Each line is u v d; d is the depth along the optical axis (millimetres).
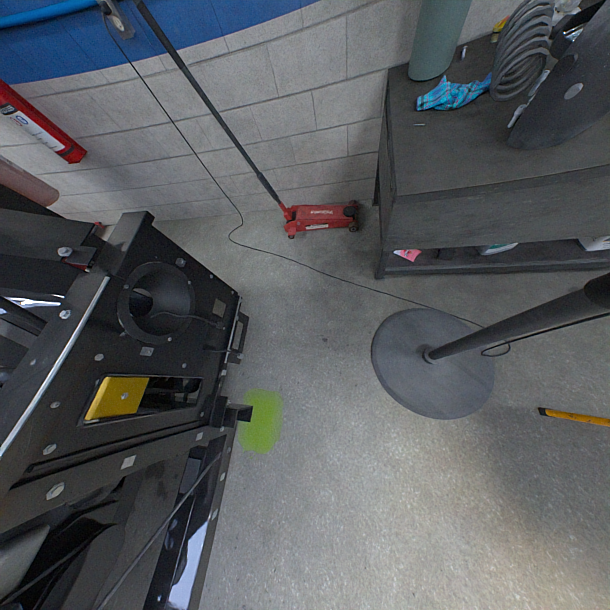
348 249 1704
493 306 1309
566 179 703
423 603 944
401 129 918
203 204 2106
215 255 2010
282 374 1426
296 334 1516
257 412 1365
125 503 962
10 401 342
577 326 1190
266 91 1246
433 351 1104
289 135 1444
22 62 1314
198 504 739
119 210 2321
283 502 1158
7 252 420
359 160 1558
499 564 941
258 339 1567
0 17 1168
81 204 2305
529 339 1207
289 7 991
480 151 778
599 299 377
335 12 991
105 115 1473
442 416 1135
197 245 2120
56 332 382
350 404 1267
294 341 1499
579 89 588
